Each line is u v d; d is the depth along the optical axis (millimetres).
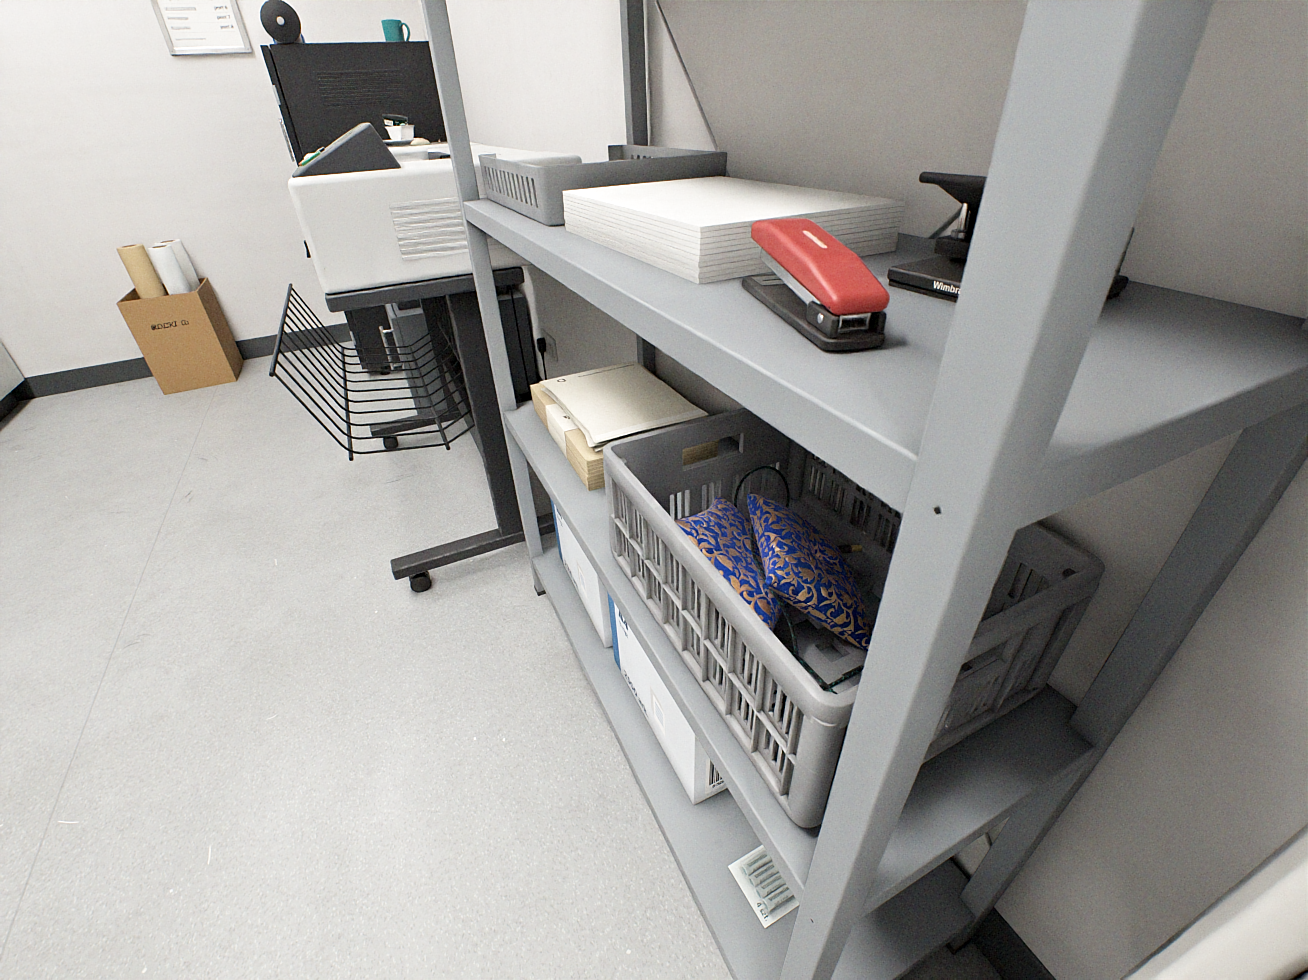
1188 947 141
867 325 315
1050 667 528
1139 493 466
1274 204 349
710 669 555
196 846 945
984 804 478
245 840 952
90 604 1445
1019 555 536
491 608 1389
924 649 242
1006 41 462
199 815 988
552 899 868
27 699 1203
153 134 2382
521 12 1431
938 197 557
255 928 844
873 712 287
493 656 1266
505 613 1374
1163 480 447
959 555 212
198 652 1301
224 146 2502
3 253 2351
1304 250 342
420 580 1422
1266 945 117
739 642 476
